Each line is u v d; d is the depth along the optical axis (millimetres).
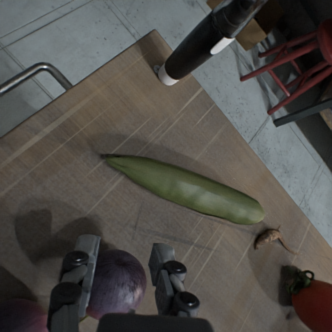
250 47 1643
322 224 1751
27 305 183
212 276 297
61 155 244
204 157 319
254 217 289
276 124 1677
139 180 254
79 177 248
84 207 246
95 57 1195
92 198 250
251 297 318
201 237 299
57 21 1141
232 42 1635
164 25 1409
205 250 299
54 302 120
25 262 217
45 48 1099
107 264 205
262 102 1672
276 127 1696
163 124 300
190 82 328
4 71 1013
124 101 282
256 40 1593
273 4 1669
